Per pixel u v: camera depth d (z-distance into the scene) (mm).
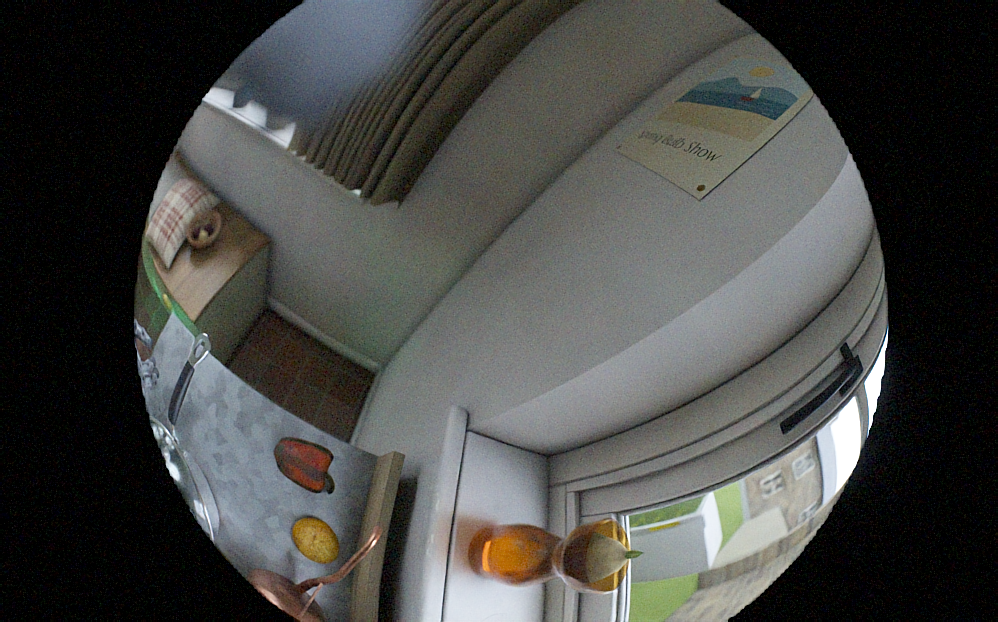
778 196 121
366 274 838
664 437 251
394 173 520
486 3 251
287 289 904
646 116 383
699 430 222
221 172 493
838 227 86
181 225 333
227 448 195
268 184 582
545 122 511
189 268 397
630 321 205
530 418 280
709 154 203
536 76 435
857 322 91
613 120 488
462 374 416
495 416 283
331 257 792
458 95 427
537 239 472
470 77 394
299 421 314
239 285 624
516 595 193
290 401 855
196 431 157
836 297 127
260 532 155
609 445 303
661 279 198
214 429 190
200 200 412
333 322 1023
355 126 431
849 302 107
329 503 273
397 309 943
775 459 145
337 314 986
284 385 868
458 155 576
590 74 417
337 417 978
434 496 235
